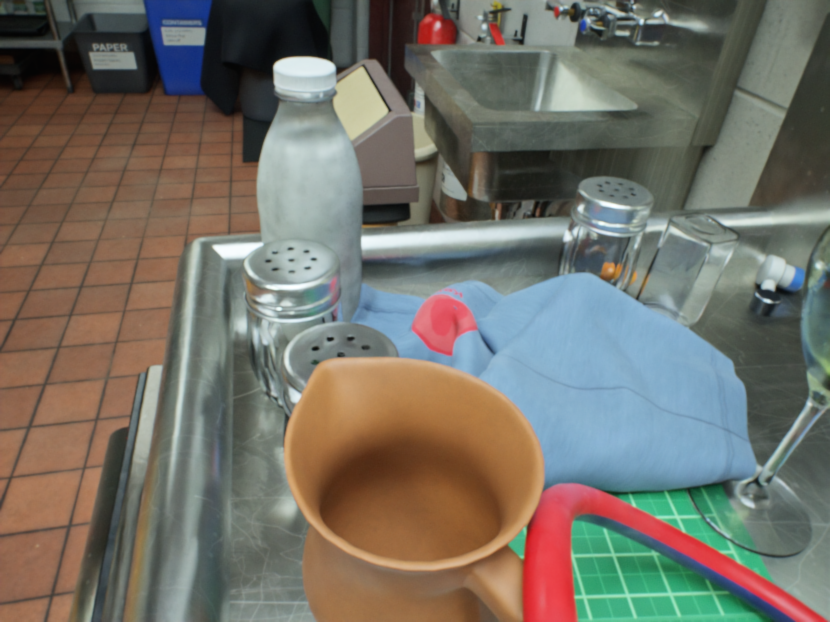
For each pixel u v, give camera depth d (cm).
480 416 28.1
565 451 37.8
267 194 43.2
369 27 409.2
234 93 340.5
